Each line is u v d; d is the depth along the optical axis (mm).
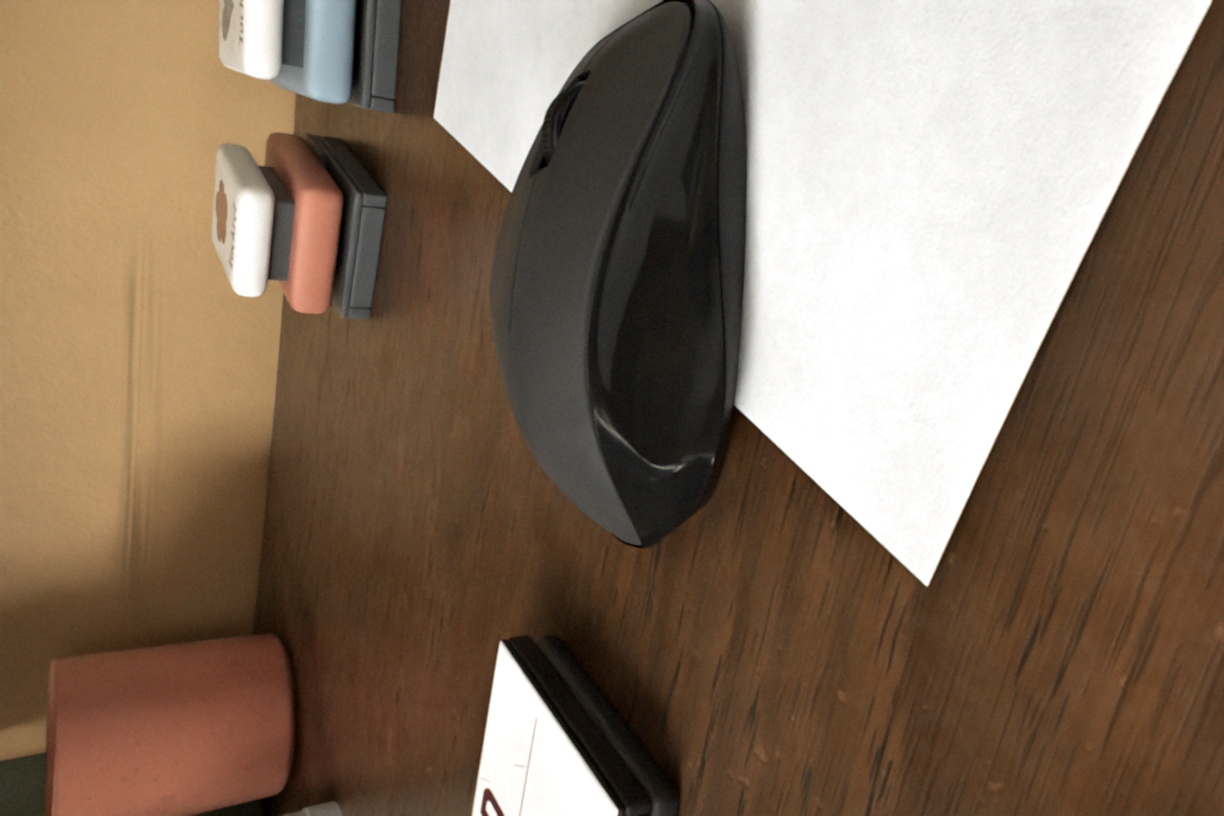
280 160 418
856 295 177
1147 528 135
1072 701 144
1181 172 131
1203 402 129
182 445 598
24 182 516
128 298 556
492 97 311
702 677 220
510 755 263
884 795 175
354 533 445
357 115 434
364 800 430
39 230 526
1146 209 135
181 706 504
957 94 159
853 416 178
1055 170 144
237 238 391
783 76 194
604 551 256
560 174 201
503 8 303
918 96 166
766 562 200
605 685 256
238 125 549
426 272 366
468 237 332
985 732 157
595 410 197
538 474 289
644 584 240
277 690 526
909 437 167
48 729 544
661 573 233
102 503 591
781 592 197
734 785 211
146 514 604
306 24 376
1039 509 148
